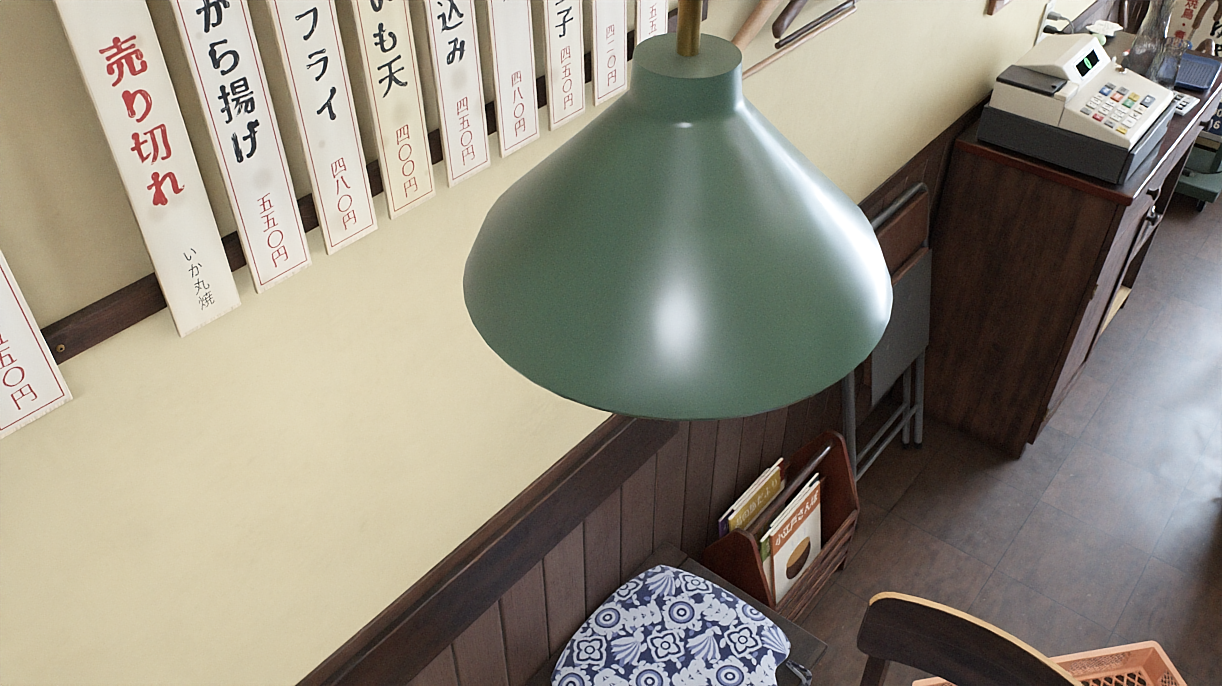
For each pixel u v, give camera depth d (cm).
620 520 191.2
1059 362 265.2
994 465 288.3
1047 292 256.7
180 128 81.8
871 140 210.5
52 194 78.5
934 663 162.4
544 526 162.7
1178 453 292.2
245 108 85.9
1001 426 287.9
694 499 217.1
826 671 237.6
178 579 106.4
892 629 161.7
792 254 55.3
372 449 122.9
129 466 95.2
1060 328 259.6
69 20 71.6
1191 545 266.6
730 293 53.8
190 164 83.8
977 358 281.2
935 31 213.2
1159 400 309.3
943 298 278.2
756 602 201.2
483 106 108.7
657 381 53.6
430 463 133.8
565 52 115.7
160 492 99.5
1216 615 250.0
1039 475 285.4
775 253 54.8
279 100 91.3
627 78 132.4
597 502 174.5
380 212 107.2
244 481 108.0
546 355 55.5
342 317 109.3
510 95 111.5
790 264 55.1
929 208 264.0
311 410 111.6
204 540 107.0
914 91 218.4
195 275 88.6
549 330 55.3
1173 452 292.5
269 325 101.6
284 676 128.2
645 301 53.7
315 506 119.0
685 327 53.4
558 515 164.9
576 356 54.5
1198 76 276.8
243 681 122.1
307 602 125.5
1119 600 253.2
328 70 90.9
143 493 97.9
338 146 95.3
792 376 54.7
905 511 275.1
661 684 183.5
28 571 91.3
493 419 141.4
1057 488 281.7
